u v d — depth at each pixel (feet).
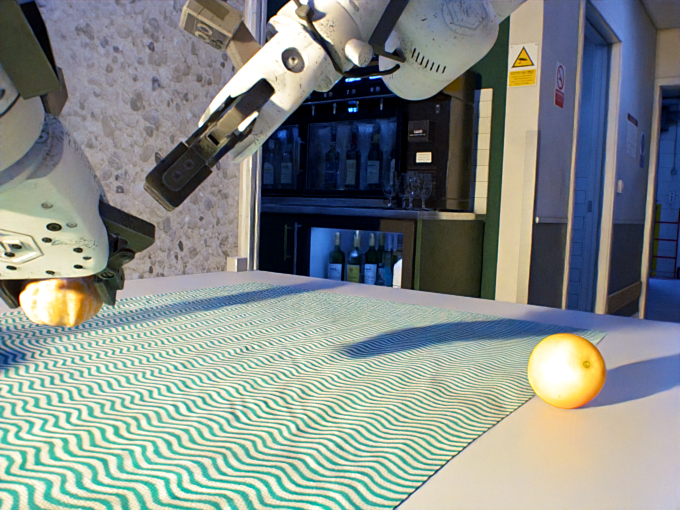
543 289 9.033
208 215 4.513
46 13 3.333
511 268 8.552
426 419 1.511
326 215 8.327
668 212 30.057
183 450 1.261
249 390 1.695
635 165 14.564
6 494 1.025
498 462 1.266
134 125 3.899
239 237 4.786
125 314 2.740
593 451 1.336
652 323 3.029
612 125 12.371
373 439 1.367
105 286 1.307
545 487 1.151
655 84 16.034
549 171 8.824
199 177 1.383
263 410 1.532
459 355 2.205
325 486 1.124
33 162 0.916
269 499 1.064
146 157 4.000
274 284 4.022
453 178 8.069
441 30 1.518
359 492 1.104
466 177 8.408
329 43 1.494
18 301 1.348
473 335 2.575
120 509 1.001
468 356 2.194
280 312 2.960
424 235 7.246
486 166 8.689
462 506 1.068
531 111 8.268
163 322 2.599
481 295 8.862
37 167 0.930
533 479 1.186
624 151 13.315
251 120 1.422
